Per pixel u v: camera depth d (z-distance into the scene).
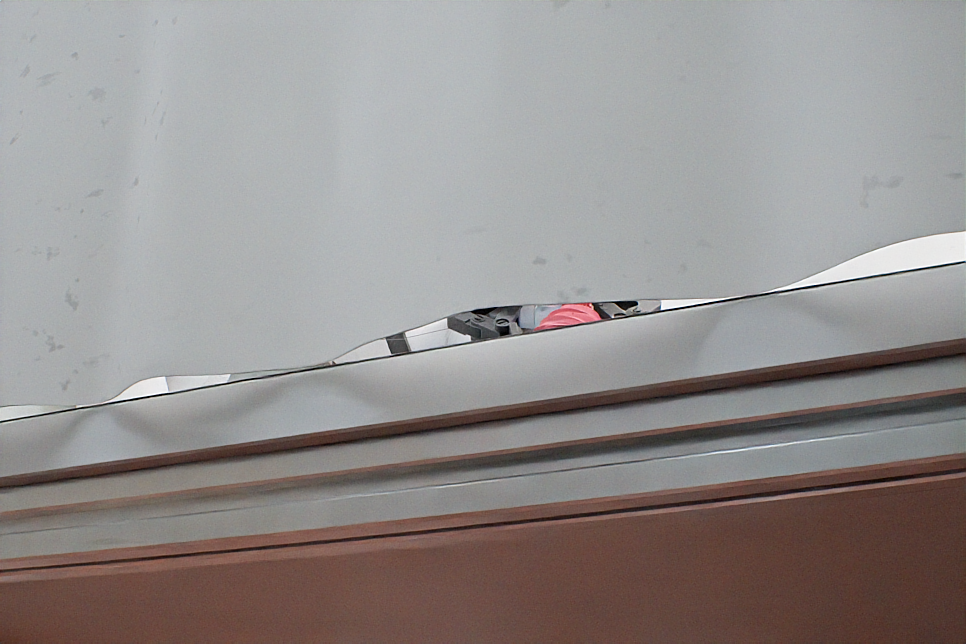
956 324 0.556
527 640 1.139
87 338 0.768
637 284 0.612
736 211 0.614
